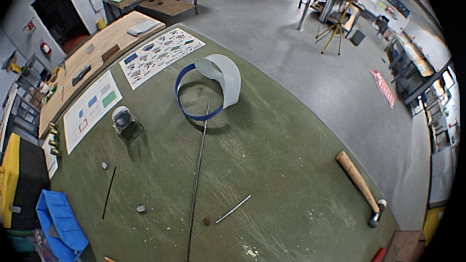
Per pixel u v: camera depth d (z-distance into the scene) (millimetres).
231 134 325
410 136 1049
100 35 612
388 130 1135
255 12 2171
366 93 1397
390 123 1181
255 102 360
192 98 367
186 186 278
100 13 2140
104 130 331
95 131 330
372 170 948
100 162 292
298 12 2378
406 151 953
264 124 334
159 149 311
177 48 460
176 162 299
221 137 323
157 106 359
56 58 1829
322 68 1537
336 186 261
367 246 159
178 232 235
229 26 1886
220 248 221
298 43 1750
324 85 1409
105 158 298
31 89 1163
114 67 443
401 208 613
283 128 329
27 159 167
